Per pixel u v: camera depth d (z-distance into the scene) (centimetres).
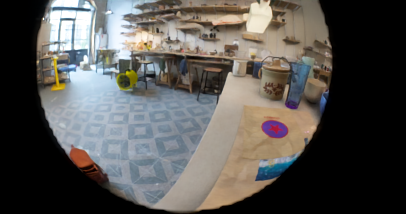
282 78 31.3
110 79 310.5
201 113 179.4
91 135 93.0
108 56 354.8
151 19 341.2
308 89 24.3
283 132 16.0
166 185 57.1
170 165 81.0
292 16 210.3
